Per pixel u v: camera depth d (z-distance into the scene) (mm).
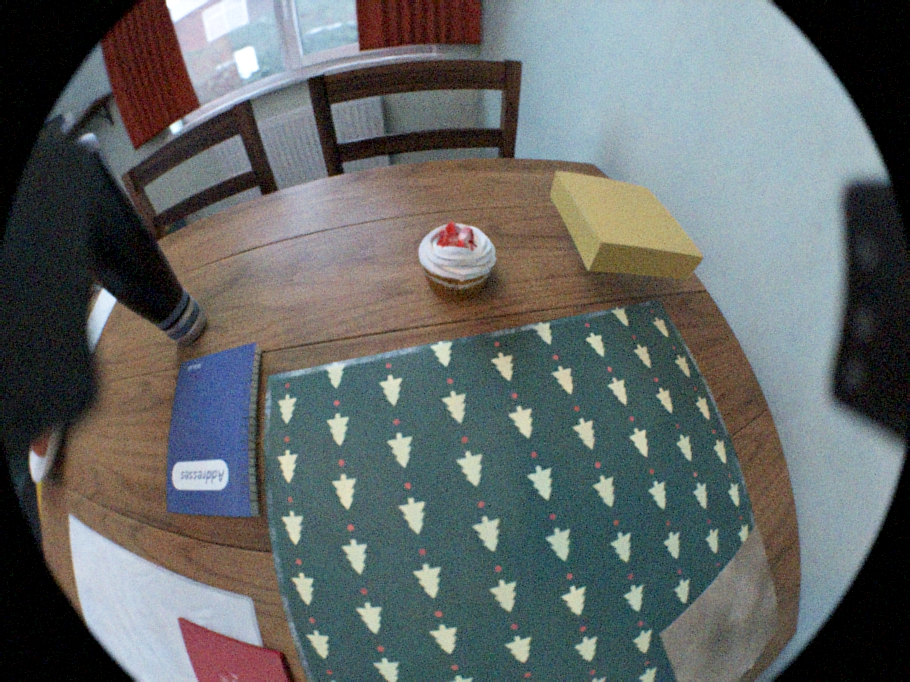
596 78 349
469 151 1308
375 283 262
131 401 183
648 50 209
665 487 160
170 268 177
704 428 182
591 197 210
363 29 626
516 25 498
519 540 150
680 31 137
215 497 142
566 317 242
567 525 154
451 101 1050
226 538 136
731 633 68
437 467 177
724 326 241
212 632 83
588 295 257
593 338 230
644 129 306
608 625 110
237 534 139
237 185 446
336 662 96
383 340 228
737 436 174
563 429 189
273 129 885
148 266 144
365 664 98
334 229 311
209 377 193
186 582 104
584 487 167
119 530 104
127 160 625
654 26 167
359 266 275
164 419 179
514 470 175
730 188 204
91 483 117
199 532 133
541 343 227
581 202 204
